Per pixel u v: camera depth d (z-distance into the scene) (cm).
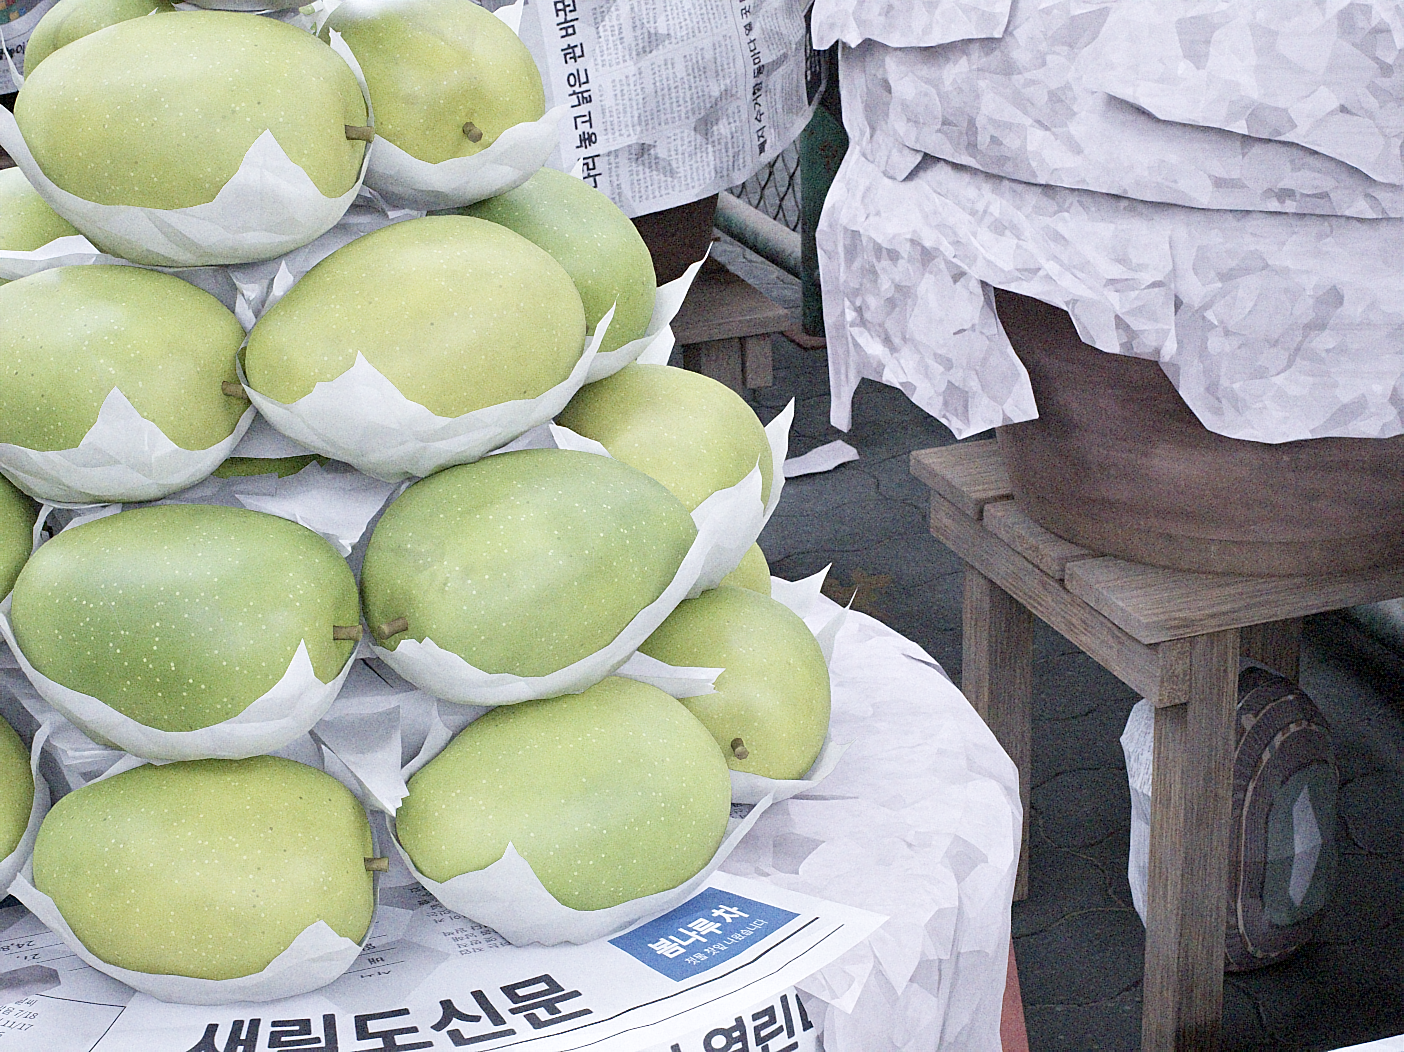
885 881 104.9
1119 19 178.9
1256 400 184.3
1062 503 206.6
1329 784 222.2
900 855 106.8
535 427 108.3
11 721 108.3
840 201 207.8
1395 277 181.4
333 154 97.5
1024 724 232.2
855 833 108.4
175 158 95.9
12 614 97.3
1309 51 176.3
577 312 100.8
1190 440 197.3
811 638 111.3
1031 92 183.8
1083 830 248.9
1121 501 202.3
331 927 95.9
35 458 97.2
